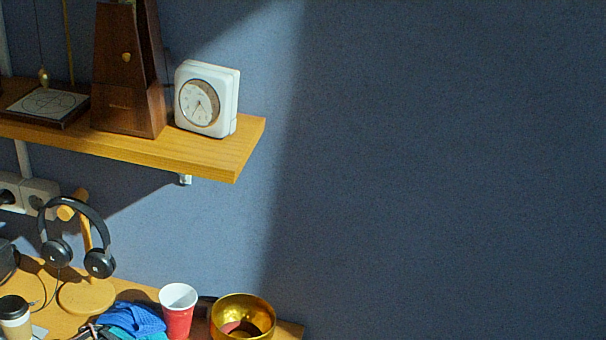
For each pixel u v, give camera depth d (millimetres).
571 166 765
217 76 739
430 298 1016
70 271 1257
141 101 757
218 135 796
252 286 1137
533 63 691
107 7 675
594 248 838
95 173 1063
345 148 867
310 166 908
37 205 1136
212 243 1091
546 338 990
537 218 840
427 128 803
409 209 905
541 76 698
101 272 1082
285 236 1022
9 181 1102
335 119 840
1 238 1196
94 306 1156
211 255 1113
